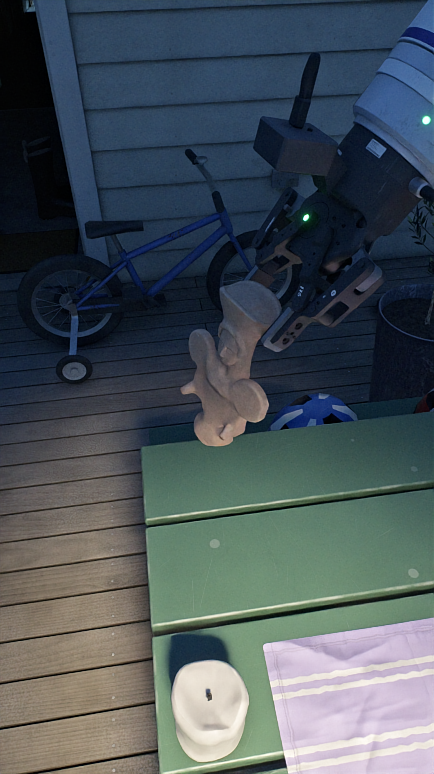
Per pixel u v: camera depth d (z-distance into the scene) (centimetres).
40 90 503.8
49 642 132.7
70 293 209.5
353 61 206.5
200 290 248.5
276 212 47.5
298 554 69.5
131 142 213.2
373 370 163.2
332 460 80.8
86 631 134.5
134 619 136.6
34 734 118.2
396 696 57.1
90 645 132.0
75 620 136.6
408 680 58.2
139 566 147.3
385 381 157.6
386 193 38.7
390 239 260.9
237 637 61.9
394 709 56.2
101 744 116.7
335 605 66.4
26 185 340.4
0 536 154.8
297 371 205.9
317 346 216.9
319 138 36.1
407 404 130.6
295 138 35.1
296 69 205.3
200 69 200.6
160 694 57.6
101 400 195.6
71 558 149.3
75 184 218.8
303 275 42.1
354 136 39.3
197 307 238.3
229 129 215.7
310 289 42.0
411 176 38.3
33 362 211.9
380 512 74.0
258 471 79.5
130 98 202.9
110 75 197.5
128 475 170.3
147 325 229.0
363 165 38.5
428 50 35.4
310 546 70.3
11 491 166.4
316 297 43.8
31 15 813.8
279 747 53.9
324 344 217.8
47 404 194.4
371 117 37.5
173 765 52.9
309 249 43.3
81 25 186.3
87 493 165.4
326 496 76.3
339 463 80.4
